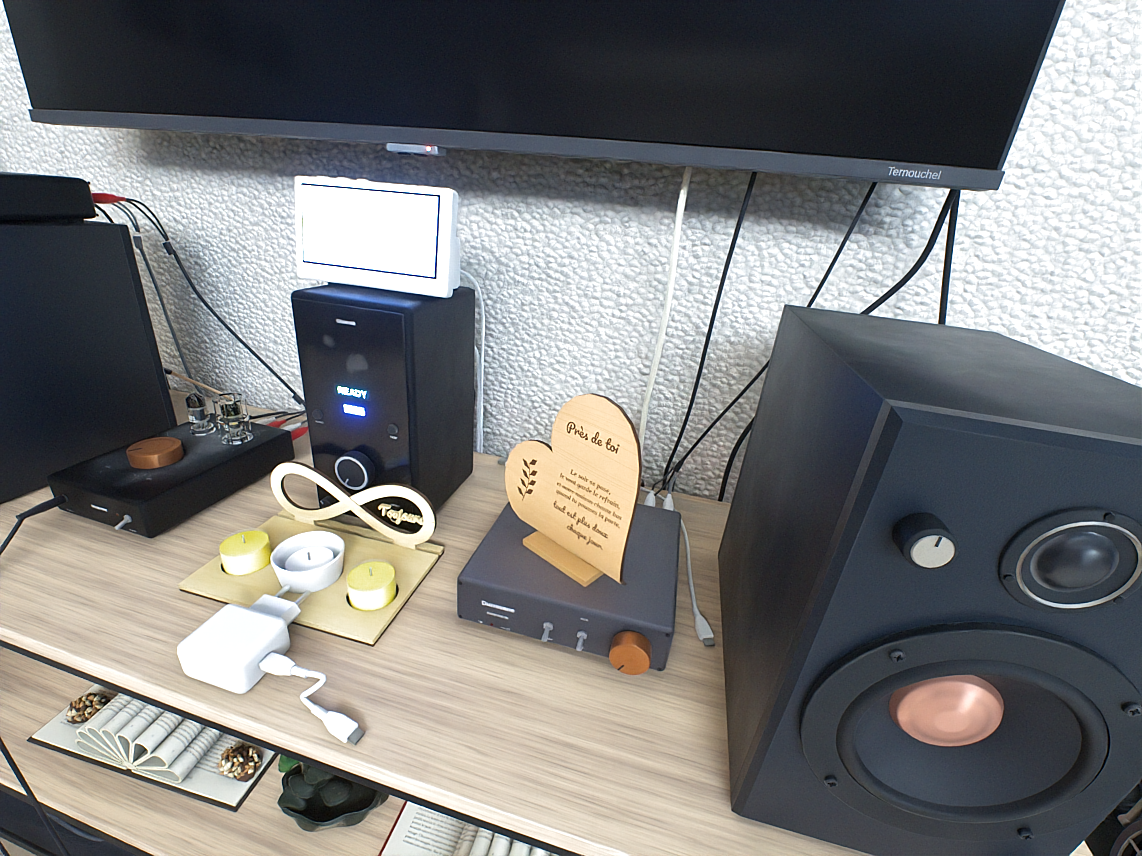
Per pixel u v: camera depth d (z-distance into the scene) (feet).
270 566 1.383
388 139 1.473
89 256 1.645
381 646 1.201
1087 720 0.635
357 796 1.683
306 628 1.229
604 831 0.879
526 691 1.125
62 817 1.621
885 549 0.637
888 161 1.195
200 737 1.742
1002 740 0.748
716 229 1.698
